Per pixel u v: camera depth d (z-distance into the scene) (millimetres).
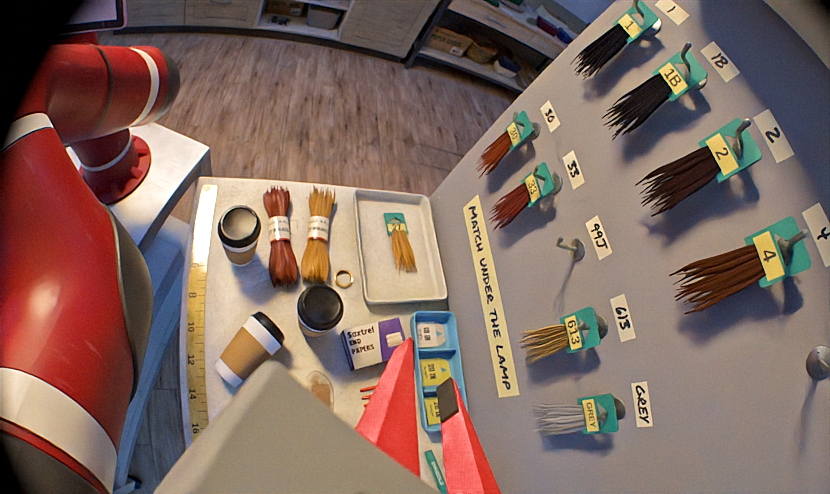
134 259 154
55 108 105
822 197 161
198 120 1300
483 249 570
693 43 237
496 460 536
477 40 2325
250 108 1476
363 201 648
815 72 137
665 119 287
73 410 77
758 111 198
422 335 617
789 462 176
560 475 415
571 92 393
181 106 1261
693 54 241
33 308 79
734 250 220
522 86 2556
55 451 59
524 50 2713
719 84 226
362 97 1895
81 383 88
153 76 245
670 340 299
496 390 540
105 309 120
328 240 590
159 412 909
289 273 508
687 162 251
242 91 1477
